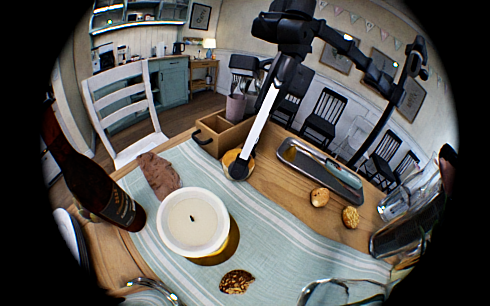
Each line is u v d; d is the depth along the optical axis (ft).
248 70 0.565
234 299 0.259
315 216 0.703
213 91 8.938
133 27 2.314
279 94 0.554
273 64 0.500
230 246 0.486
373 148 4.221
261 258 0.467
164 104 5.348
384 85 0.863
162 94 4.955
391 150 3.500
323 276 0.352
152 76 4.903
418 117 1.905
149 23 2.648
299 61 0.514
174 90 5.459
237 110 0.957
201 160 0.909
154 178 0.646
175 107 6.151
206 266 0.365
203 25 5.285
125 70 1.186
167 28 3.787
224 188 0.775
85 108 2.144
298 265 0.434
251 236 0.564
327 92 4.556
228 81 7.890
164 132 4.454
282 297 0.275
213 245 0.235
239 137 1.062
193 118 5.612
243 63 0.532
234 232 0.548
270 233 0.591
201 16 4.703
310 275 0.373
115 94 1.203
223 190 0.763
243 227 0.600
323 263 0.425
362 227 0.601
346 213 0.673
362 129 4.112
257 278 0.372
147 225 0.441
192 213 0.303
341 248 0.489
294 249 0.516
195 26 4.962
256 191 0.803
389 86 0.870
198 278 0.319
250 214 0.670
